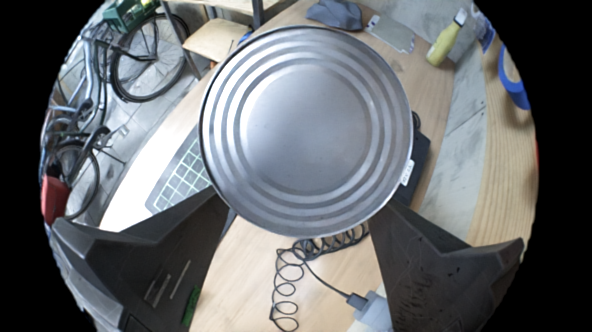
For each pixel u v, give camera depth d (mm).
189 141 393
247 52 65
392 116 66
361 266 340
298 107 68
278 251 346
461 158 300
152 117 1392
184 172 376
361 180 71
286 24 494
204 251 74
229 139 71
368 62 64
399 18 511
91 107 1137
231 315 312
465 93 370
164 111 1405
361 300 188
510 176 134
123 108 1423
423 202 370
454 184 289
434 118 425
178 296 56
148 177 375
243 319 310
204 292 321
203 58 1547
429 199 352
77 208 1170
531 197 76
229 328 304
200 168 379
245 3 530
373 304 179
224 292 323
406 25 518
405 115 66
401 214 70
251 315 313
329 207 73
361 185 71
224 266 337
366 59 64
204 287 324
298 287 330
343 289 329
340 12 444
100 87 845
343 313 316
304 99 67
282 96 67
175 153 386
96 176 1145
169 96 1443
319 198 73
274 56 66
